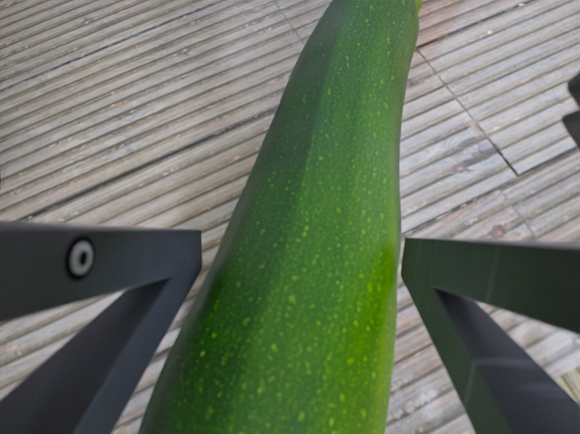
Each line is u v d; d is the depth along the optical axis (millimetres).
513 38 164
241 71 166
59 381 60
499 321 122
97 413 58
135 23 180
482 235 133
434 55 163
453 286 72
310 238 87
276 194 96
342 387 74
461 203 138
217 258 99
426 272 84
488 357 66
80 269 51
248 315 78
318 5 177
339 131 103
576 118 61
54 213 146
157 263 75
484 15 170
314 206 91
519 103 152
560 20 166
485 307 124
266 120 155
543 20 167
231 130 155
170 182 148
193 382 75
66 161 154
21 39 181
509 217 135
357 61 116
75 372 61
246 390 70
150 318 74
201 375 75
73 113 163
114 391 63
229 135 154
